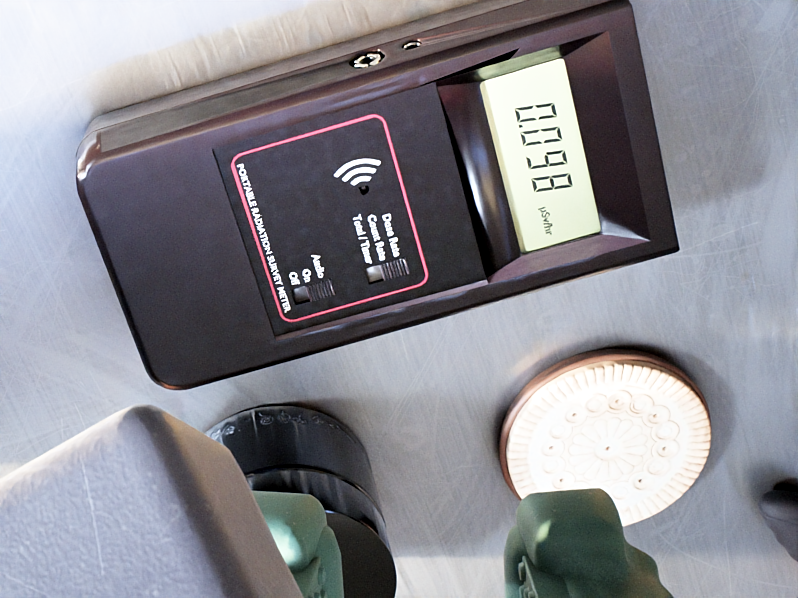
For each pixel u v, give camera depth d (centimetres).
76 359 54.3
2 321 53.6
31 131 50.5
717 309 54.2
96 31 49.1
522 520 28.8
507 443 55.7
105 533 15.3
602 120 47.9
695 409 54.9
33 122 50.4
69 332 53.8
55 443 55.8
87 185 48.0
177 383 51.2
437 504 57.5
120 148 47.6
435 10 49.2
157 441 15.5
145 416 15.6
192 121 47.5
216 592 14.9
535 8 46.9
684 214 52.6
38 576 15.4
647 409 54.8
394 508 57.5
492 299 50.2
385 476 56.9
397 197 48.7
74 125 50.5
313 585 28.8
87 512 15.5
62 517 15.5
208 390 55.0
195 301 49.9
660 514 58.0
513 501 57.5
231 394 55.1
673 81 50.5
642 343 54.7
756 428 56.5
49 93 50.0
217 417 55.5
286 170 48.2
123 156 47.6
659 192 48.7
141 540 15.2
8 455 56.0
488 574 59.0
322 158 48.1
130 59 49.6
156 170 47.8
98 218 48.5
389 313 50.3
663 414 54.9
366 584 52.5
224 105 47.7
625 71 46.9
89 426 55.5
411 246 49.5
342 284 50.0
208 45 49.4
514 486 56.1
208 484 15.7
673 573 59.2
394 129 47.7
